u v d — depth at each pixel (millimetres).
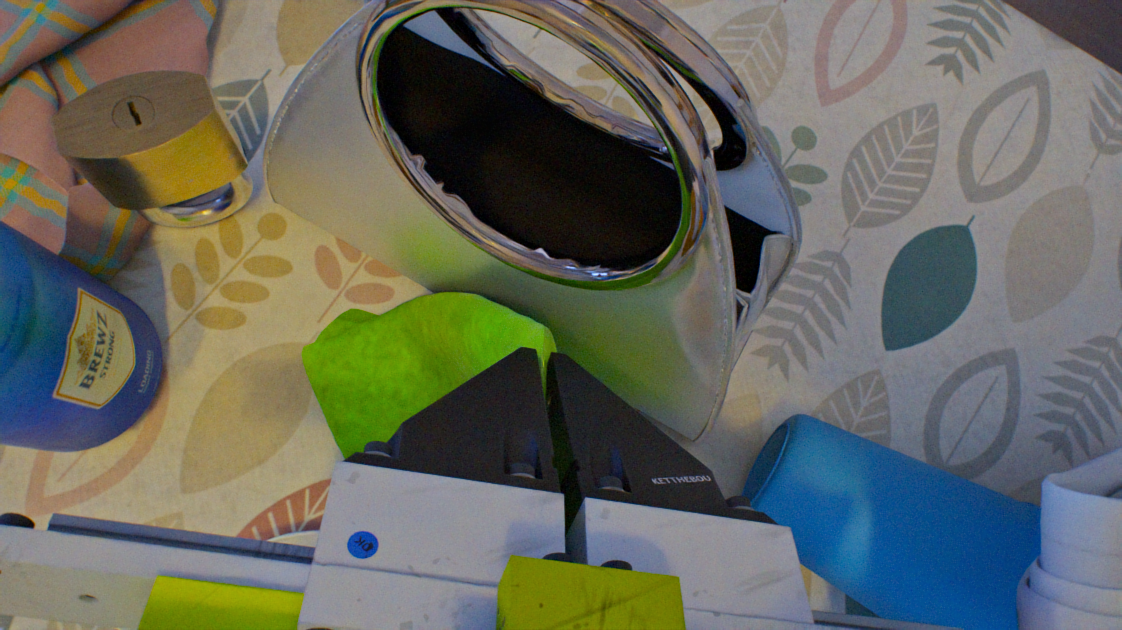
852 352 352
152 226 336
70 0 330
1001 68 390
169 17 352
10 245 222
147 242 335
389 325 322
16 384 225
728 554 149
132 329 290
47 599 134
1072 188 380
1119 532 166
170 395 321
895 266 364
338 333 330
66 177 325
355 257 341
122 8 345
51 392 244
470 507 142
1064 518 171
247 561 135
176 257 334
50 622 298
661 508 152
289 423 323
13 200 330
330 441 323
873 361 352
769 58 382
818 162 372
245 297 333
